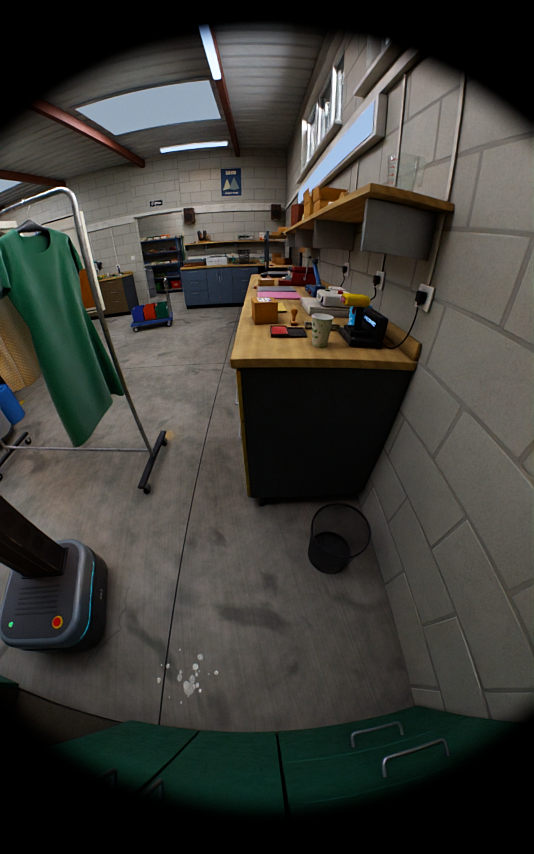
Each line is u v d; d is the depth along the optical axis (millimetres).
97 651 705
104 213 3872
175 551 1115
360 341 849
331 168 1258
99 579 867
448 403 645
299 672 717
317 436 1010
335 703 618
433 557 674
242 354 790
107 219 3965
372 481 1191
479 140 323
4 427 1606
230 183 3806
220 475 1512
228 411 2037
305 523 1259
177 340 3404
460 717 336
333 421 961
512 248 354
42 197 560
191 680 679
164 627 831
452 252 540
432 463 723
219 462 1597
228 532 1214
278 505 1349
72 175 3152
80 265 924
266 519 1279
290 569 1064
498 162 306
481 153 337
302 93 1704
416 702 565
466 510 556
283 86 1600
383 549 1027
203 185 3793
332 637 819
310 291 1633
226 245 4631
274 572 1053
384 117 628
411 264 750
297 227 1668
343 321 1135
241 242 4609
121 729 399
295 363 782
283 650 786
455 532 589
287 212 3980
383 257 924
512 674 291
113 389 1395
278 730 551
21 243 591
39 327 753
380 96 568
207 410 2046
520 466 399
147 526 1211
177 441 1746
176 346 3214
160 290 6880
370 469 1176
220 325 3923
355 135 838
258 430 976
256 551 1136
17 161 1919
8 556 598
